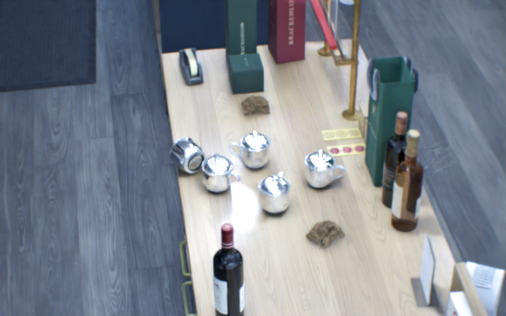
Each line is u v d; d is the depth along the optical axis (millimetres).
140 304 3963
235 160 3120
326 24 3266
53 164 4683
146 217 4369
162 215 4377
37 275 4106
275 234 2850
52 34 5606
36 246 4244
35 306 3968
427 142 4731
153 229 4307
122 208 4421
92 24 5683
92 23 5692
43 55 5431
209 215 2922
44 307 3963
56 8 5844
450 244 4174
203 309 2631
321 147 3159
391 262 2745
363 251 2783
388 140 2817
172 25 4663
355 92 3228
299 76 3480
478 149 4679
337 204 2943
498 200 4386
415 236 2824
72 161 4696
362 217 2894
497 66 5245
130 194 4494
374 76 2795
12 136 4869
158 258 4166
